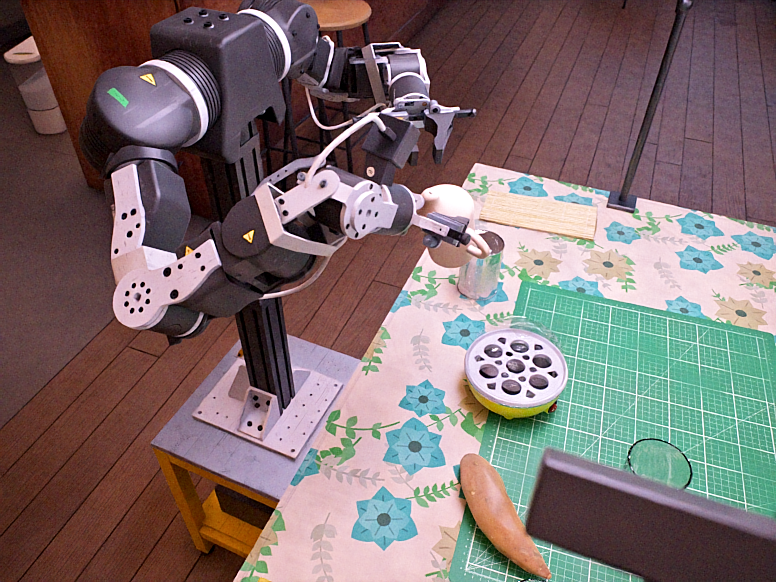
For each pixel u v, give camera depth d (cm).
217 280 58.2
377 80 97.6
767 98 345.1
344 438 93.2
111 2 204.3
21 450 173.4
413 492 86.8
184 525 158.0
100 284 224.3
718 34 416.1
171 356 199.6
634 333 109.9
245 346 113.4
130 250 62.4
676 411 97.5
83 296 219.5
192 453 119.2
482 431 94.5
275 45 83.4
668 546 20.1
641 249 127.9
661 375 102.8
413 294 116.8
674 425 95.5
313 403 127.1
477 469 83.7
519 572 78.6
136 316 59.7
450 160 291.3
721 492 87.3
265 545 81.0
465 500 86.1
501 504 79.8
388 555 80.2
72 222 251.4
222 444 120.8
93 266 231.6
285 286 225.1
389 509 84.9
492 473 83.3
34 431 178.0
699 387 101.1
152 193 63.7
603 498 20.7
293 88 276.5
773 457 91.6
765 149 303.3
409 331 109.7
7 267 230.4
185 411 126.4
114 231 63.6
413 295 116.6
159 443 120.8
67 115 246.6
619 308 114.5
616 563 20.5
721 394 100.1
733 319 113.2
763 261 125.6
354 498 86.0
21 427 179.0
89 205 260.3
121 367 196.0
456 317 112.5
